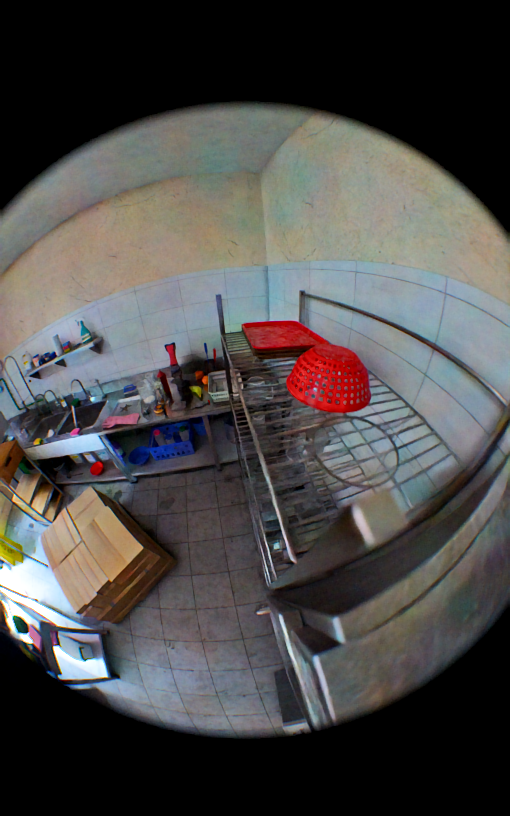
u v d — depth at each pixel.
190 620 0.926
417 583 0.083
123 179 0.443
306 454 0.864
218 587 1.159
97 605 0.660
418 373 0.440
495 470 0.177
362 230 0.406
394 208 0.223
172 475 2.008
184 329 1.700
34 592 0.632
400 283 0.386
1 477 0.810
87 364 1.643
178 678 0.452
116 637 0.657
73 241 0.792
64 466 1.780
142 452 2.036
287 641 0.141
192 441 2.018
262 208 1.044
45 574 0.892
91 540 0.969
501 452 0.176
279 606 0.267
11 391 1.415
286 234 0.922
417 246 0.252
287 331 0.881
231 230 1.171
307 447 0.847
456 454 0.329
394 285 0.412
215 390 1.702
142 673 0.408
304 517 1.002
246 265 1.414
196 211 0.989
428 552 0.119
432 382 0.394
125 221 0.876
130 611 0.905
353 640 0.065
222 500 1.769
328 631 0.090
